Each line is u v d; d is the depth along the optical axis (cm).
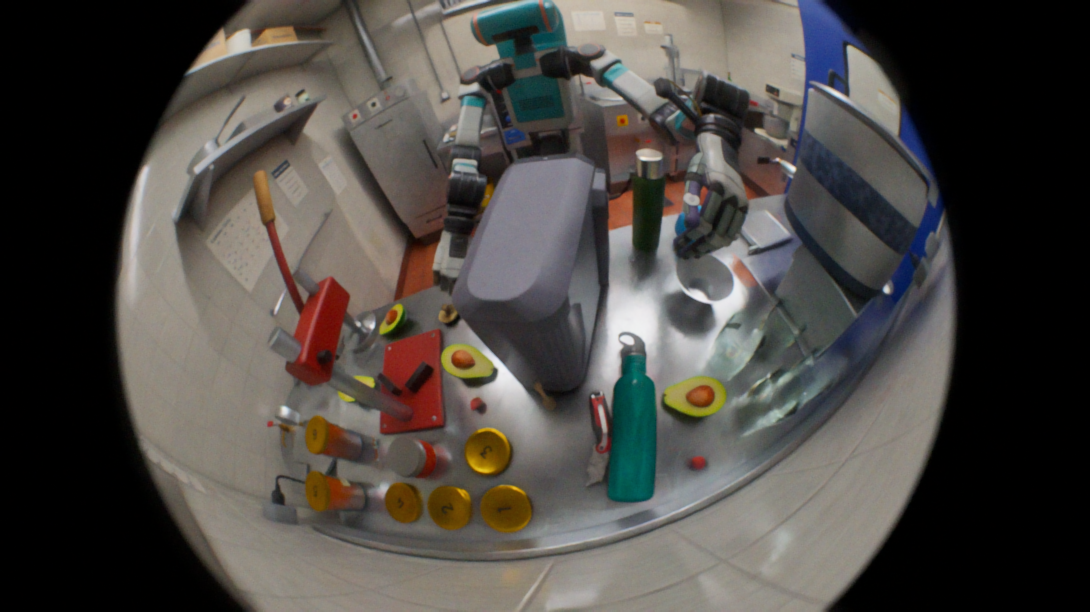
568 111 69.1
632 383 37.6
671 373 43.6
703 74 19.7
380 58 128.0
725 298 42.2
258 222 71.4
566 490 36.3
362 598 8.1
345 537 26.7
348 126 128.5
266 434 56.0
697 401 35.4
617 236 66.6
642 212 52.8
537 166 38.6
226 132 36.2
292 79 71.8
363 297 155.0
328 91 116.8
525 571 19.4
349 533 28.8
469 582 16.4
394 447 40.3
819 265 29.1
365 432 49.2
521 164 40.3
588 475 37.1
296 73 73.1
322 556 14.7
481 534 33.6
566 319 29.2
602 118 165.3
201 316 37.4
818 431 20.3
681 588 7.9
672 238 62.1
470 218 47.9
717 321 46.5
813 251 29.0
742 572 6.0
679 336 47.2
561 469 38.6
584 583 13.7
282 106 57.9
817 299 31.3
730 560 8.2
